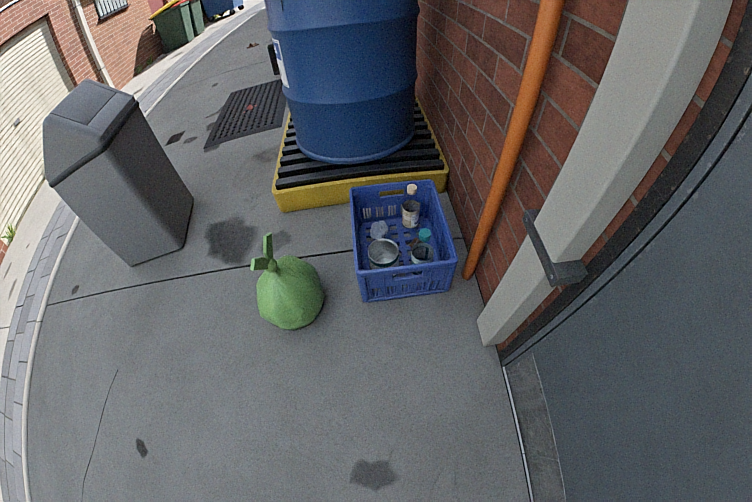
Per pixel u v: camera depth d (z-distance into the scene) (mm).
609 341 406
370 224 1154
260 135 1533
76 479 562
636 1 140
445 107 1068
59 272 1080
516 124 506
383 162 1192
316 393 852
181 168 1432
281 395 845
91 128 531
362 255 1082
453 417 818
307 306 869
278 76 2021
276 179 1117
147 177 860
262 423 798
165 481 662
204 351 904
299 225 1172
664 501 234
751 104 100
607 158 282
